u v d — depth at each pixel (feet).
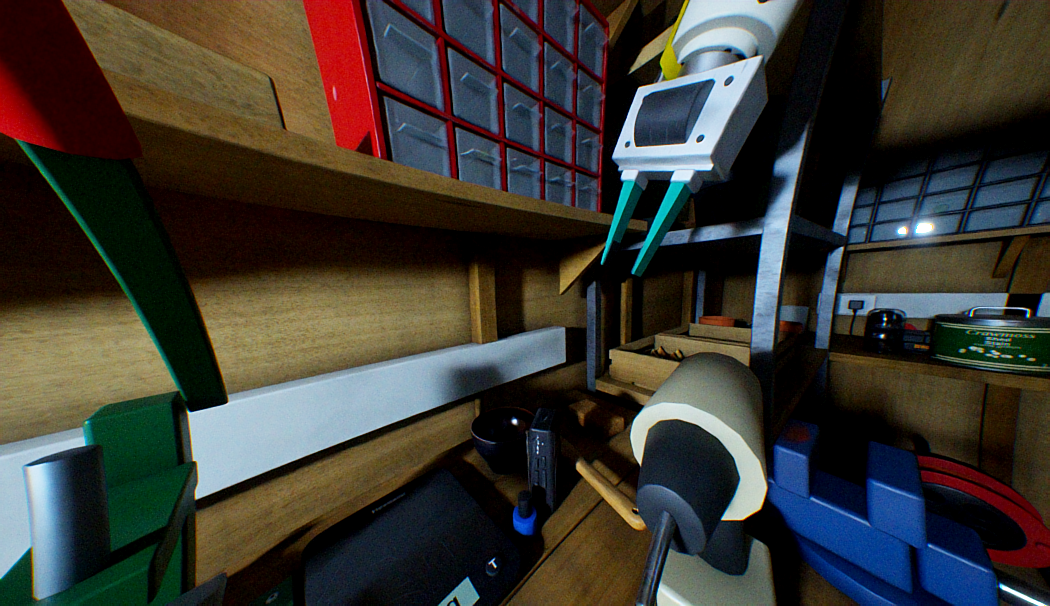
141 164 0.884
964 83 4.299
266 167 0.823
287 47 1.373
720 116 0.886
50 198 1.089
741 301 5.771
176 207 1.206
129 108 0.640
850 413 5.066
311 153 0.786
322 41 1.206
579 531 1.263
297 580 1.182
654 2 1.889
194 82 0.753
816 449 1.257
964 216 3.895
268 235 1.343
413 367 1.645
